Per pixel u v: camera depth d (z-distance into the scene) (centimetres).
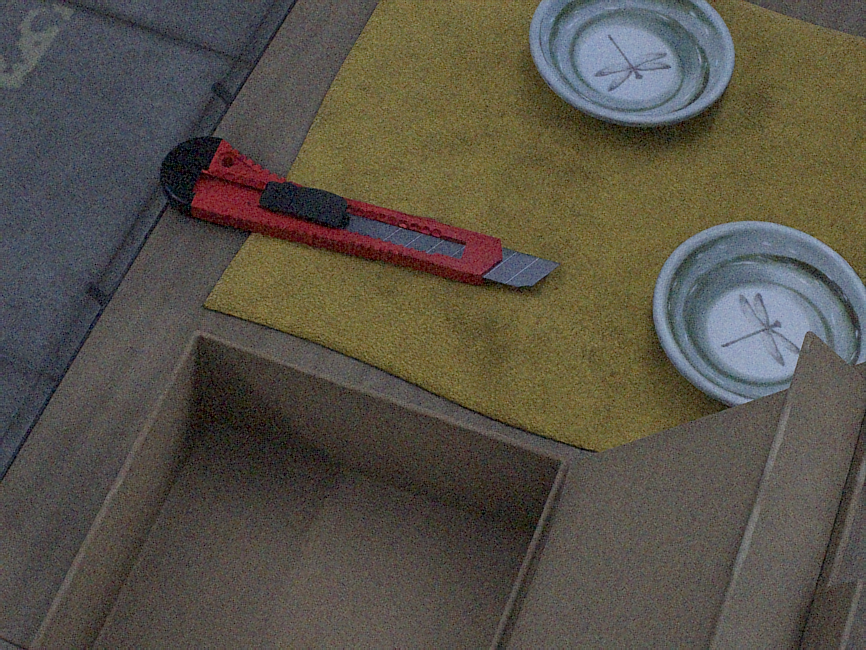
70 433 74.8
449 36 87.7
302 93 85.4
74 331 183.8
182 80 202.7
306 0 88.7
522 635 63.1
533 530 72.7
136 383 76.3
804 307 79.1
